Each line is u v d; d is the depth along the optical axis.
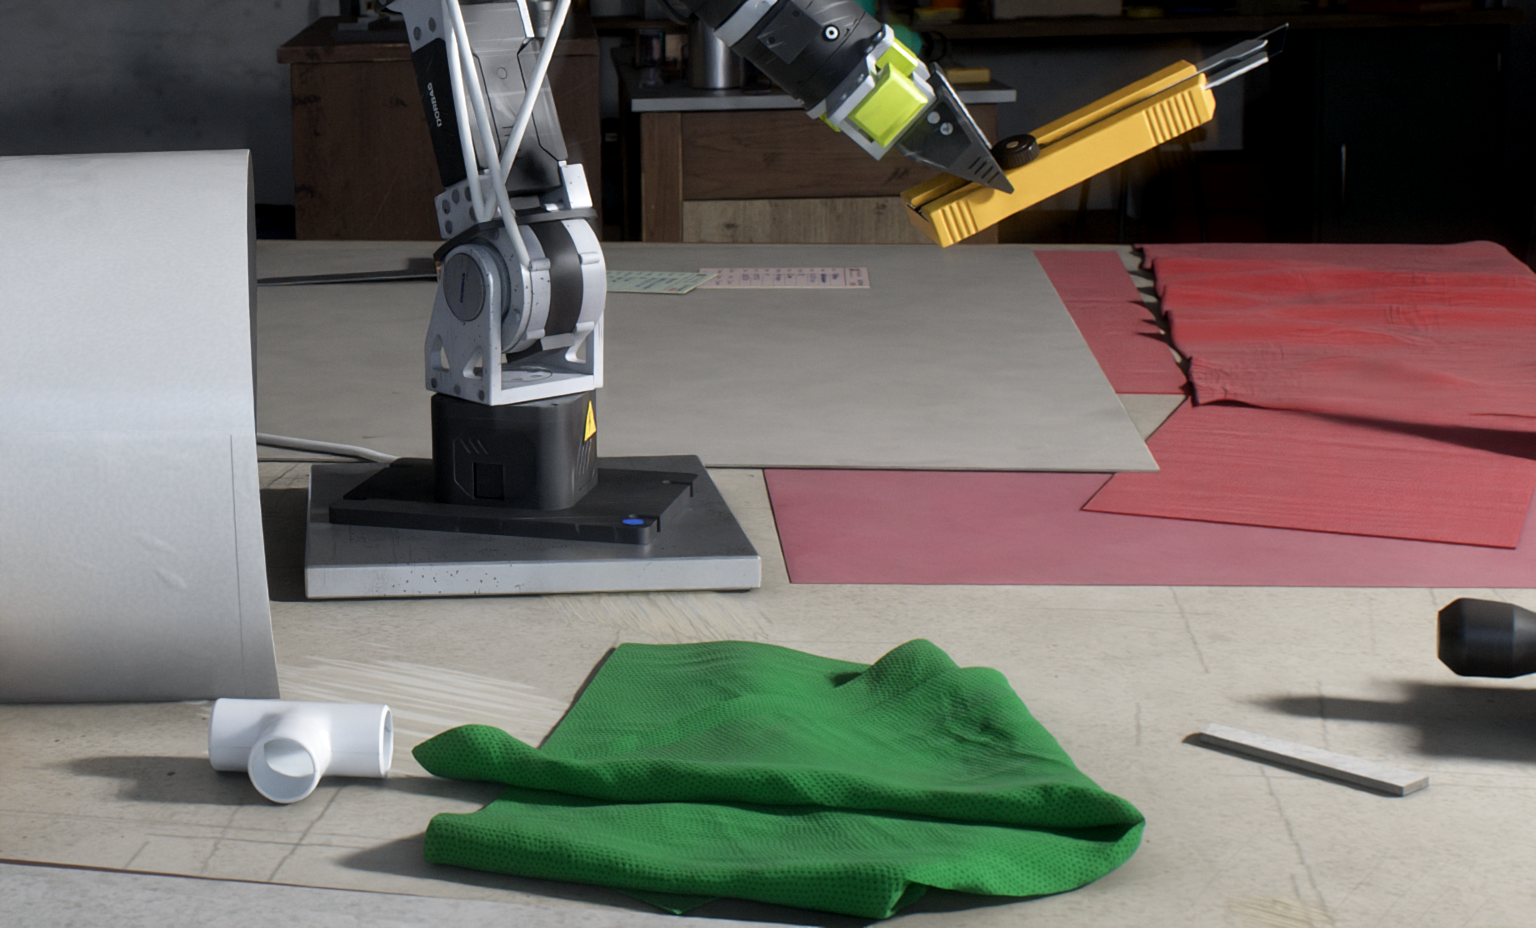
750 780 1.000
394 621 1.298
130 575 1.146
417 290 2.303
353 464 1.559
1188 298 2.077
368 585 1.333
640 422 1.724
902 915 0.916
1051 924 0.904
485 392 1.392
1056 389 1.778
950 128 1.209
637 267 2.386
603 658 1.225
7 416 1.142
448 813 0.983
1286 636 1.221
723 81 4.220
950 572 1.348
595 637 1.259
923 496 1.509
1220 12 6.446
